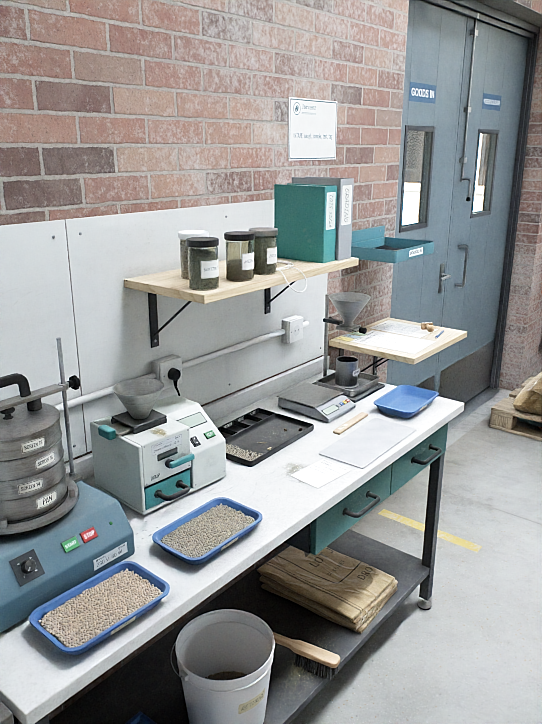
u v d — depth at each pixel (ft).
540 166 14.870
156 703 6.458
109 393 6.124
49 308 5.510
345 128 8.386
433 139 11.686
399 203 11.201
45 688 3.734
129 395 5.361
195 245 5.456
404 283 11.921
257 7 6.743
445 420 7.520
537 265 15.712
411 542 10.223
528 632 8.339
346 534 9.271
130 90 5.733
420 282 12.427
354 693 7.404
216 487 5.930
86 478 6.084
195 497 5.761
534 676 7.648
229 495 5.796
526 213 15.307
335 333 9.162
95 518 4.697
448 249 13.125
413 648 8.069
